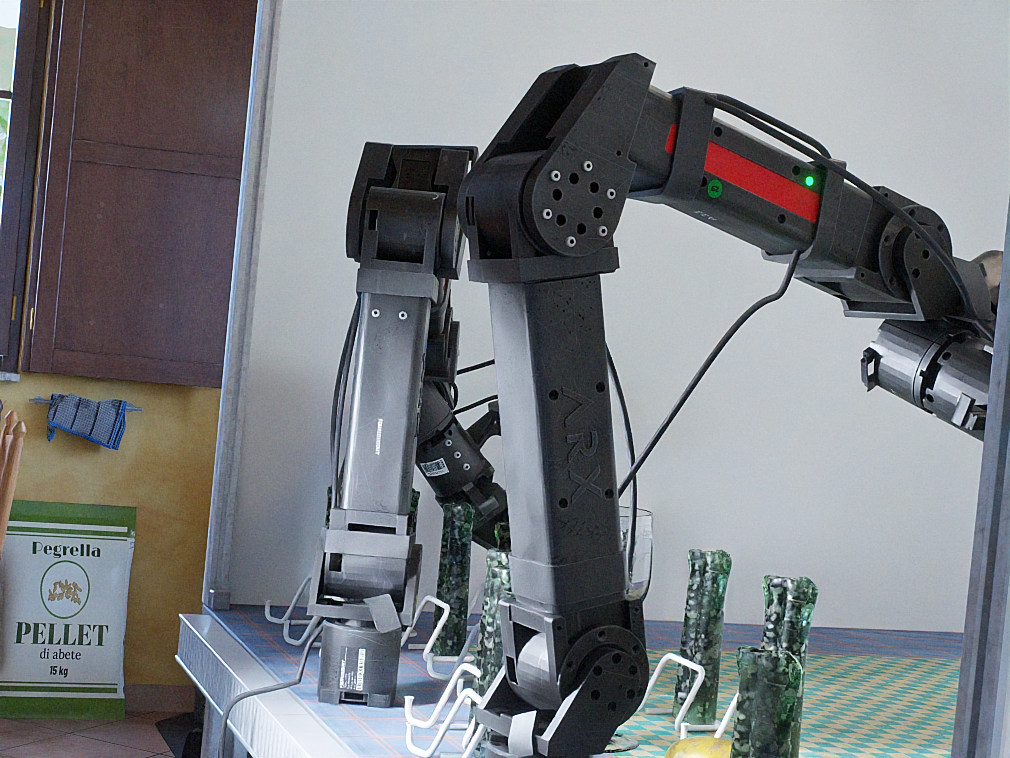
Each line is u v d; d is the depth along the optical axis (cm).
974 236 198.9
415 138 175.3
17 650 486.3
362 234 134.5
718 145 97.9
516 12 178.3
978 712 53.6
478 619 176.7
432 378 159.8
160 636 515.1
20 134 496.1
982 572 53.4
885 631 196.3
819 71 190.8
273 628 160.1
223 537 169.3
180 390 513.0
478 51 177.1
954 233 197.9
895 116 194.4
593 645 95.5
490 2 177.2
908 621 198.8
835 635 189.6
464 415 178.8
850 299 110.3
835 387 193.7
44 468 500.7
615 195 92.7
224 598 167.2
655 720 135.6
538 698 97.3
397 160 141.1
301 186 171.6
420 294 132.7
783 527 192.5
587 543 95.3
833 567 194.9
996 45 198.4
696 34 185.4
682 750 114.8
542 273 92.0
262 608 170.6
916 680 165.4
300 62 170.8
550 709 96.1
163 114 494.6
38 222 493.0
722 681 155.0
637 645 97.0
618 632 96.2
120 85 491.8
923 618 199.4
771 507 191.8
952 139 197.1
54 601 491.4
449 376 159.6
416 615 156.1
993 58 198.4
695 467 188.3
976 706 53.6
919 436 197.9
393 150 141.6
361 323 133.6
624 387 184.8
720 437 189.1
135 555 511.2
